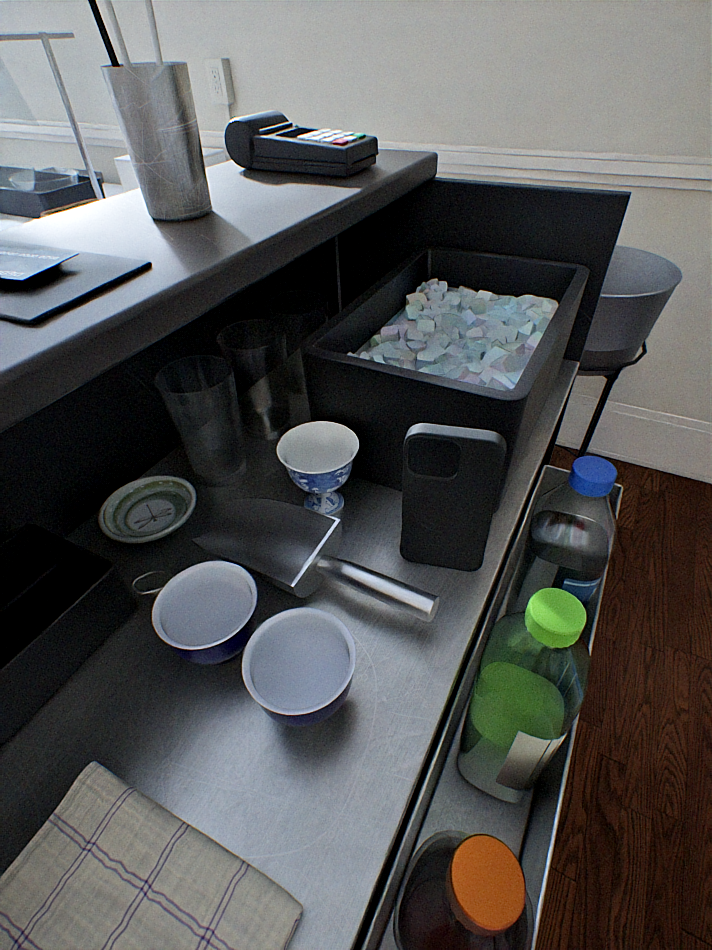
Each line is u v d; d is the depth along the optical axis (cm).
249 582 39.2
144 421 56.5
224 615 41.3
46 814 33.3
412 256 67.0
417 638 41.9
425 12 132.0
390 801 33.2
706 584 142.1
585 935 89.0
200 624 40.7
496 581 86.9
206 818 32.8
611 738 112.7
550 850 36.0
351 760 35.1
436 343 57.5
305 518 48.1
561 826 100.8
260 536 50.2
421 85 142.1
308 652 38.2
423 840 47.9
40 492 47.8
